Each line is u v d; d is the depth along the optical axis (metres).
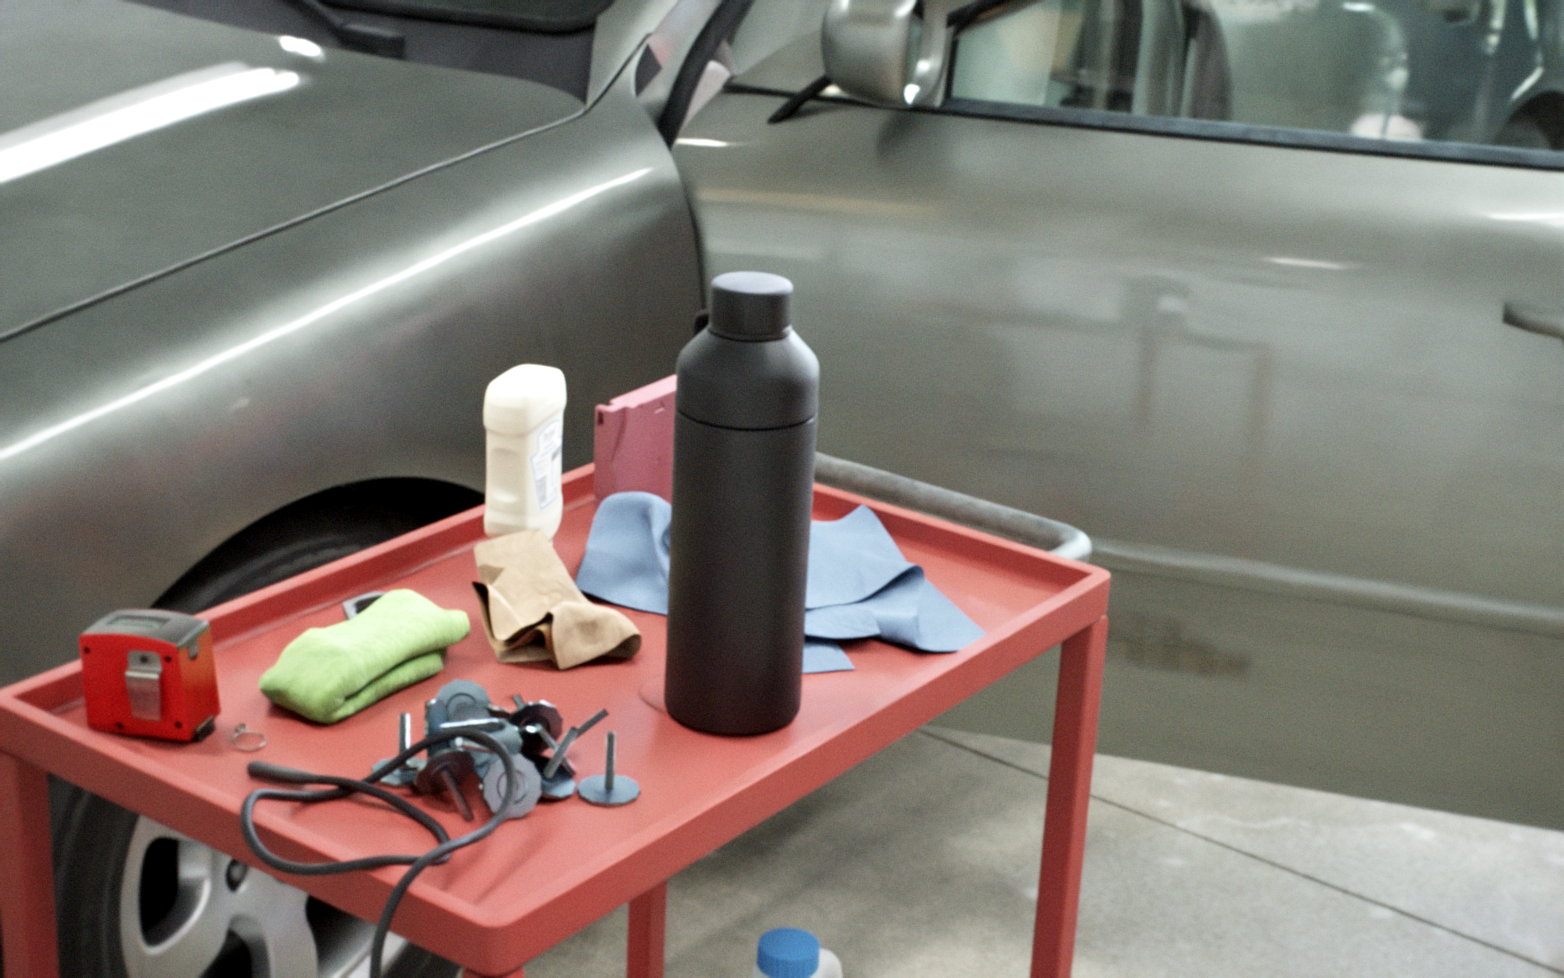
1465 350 2.439
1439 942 2.960
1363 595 2.527
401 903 1.343
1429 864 3.139
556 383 1.766
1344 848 3.167
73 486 2.066
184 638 1.515
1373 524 2.504
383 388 2.294
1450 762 2.598
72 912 2.170
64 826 2.147
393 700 1.603
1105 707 2.689
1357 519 2.507
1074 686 1.824
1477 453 2.455
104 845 2.179
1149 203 2.515
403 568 1.798
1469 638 2.520
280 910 2.445
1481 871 3.128
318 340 2.249
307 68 2.662
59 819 2.145
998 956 2.881
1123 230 2.518
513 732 1.484
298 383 2.225
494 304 2.400
